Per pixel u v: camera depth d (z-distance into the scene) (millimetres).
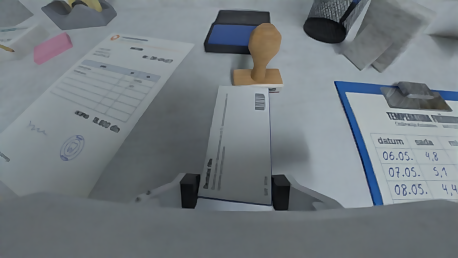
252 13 279
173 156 142
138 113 169
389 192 111
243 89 130
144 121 163
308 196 68
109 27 290
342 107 163
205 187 90
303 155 137
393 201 107
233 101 124
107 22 295
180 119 163
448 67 195
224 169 96
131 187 127
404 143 132
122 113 170
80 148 148
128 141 151
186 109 170
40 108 181
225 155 101
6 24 345
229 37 219
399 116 149
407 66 198
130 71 209
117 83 197
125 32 273
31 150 148
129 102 178
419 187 110
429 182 111
